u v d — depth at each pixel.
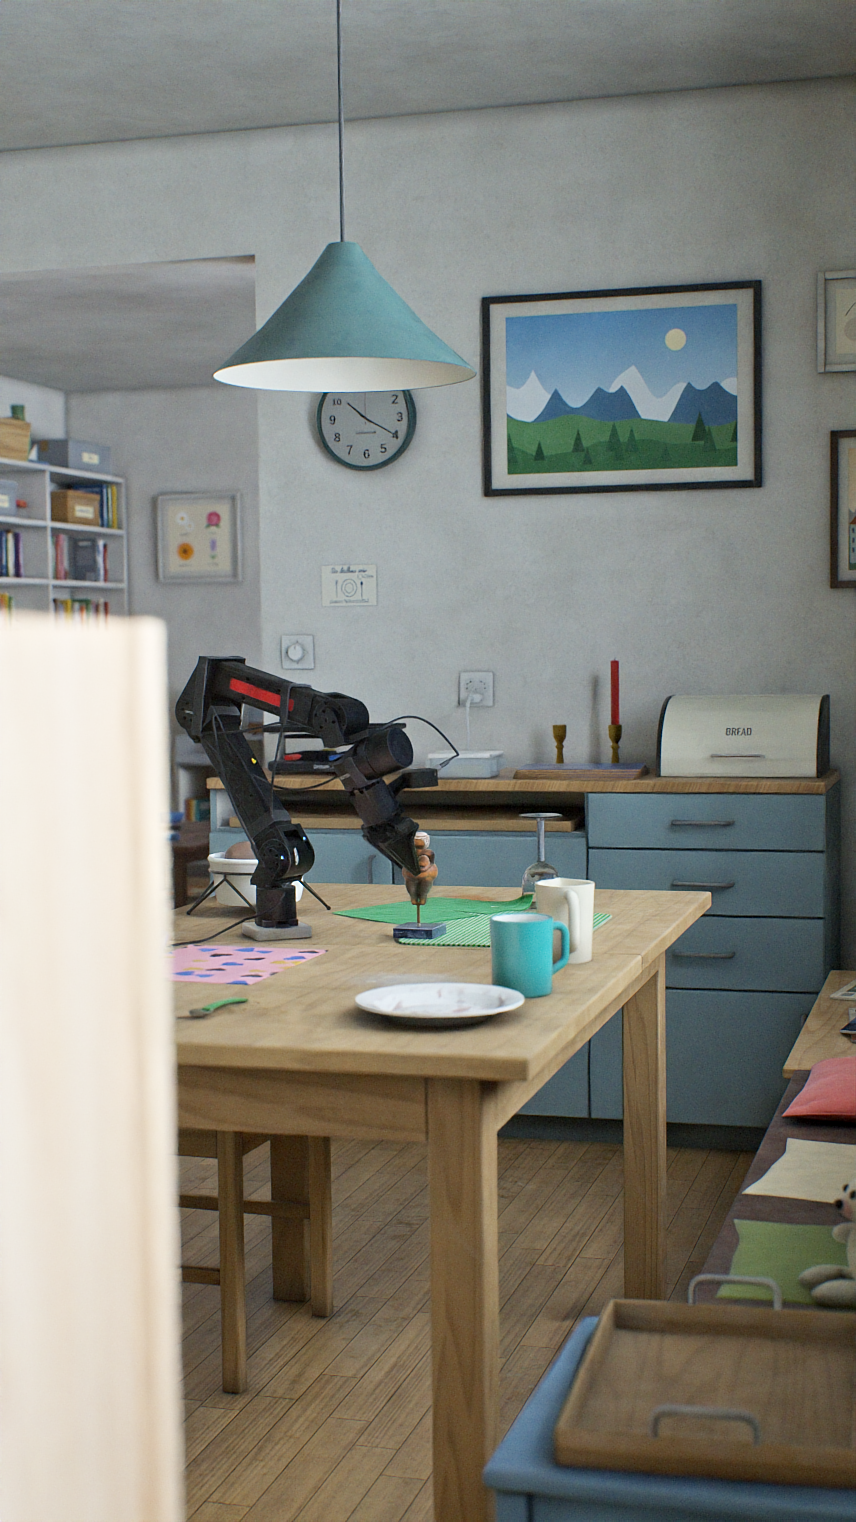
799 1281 2.269
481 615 5.074
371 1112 2.236
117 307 7.861
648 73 4.690
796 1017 4.457
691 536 4.913
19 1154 0.683
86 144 5.284
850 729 4.838
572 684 5.021
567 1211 4.112
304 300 2.756
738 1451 1.734
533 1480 1.758
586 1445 1.765
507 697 5.070
